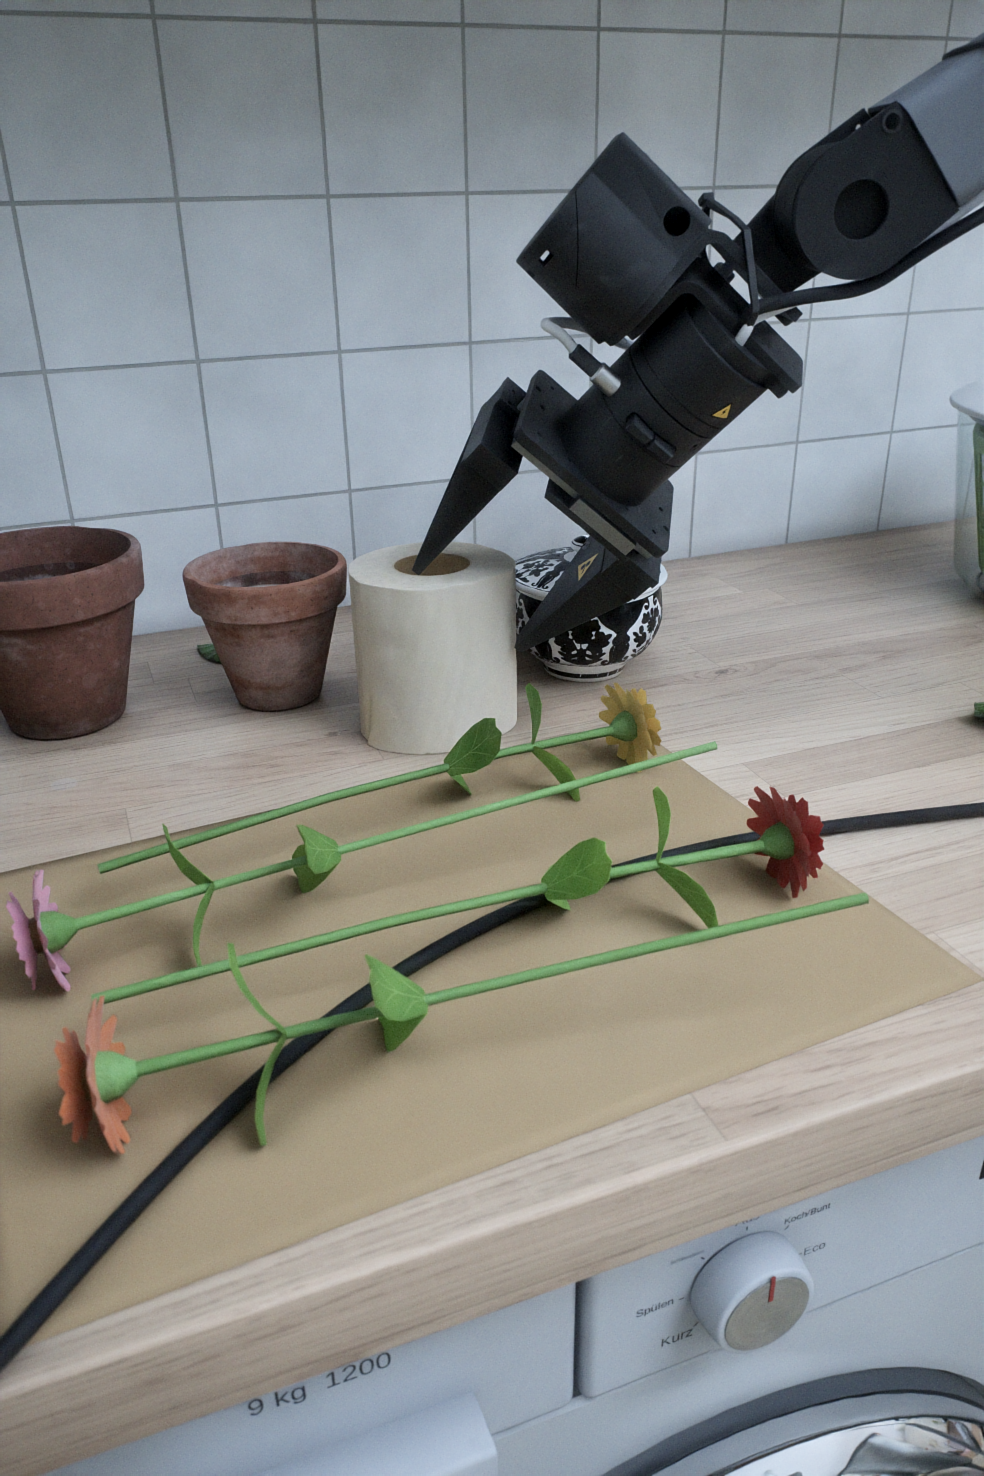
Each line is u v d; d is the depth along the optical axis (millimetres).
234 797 606
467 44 746
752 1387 539
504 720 666
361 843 498
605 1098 401
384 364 814
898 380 980
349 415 820
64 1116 361
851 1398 562
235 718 697
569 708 701
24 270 708
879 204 499
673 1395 517
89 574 621
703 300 512
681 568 951
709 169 841
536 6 752
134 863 548
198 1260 344
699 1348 501
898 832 561
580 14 764
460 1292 359
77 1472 390
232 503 816
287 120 727
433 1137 386
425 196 776
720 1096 402
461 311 818
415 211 778
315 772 631
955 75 466
